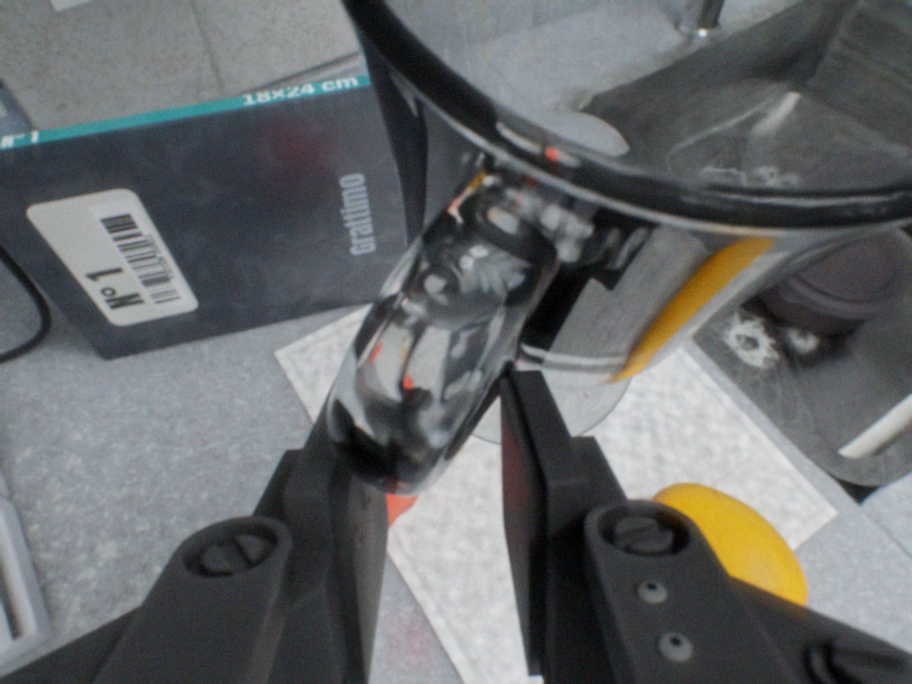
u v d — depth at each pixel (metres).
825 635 0.058
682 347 0.542
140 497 0.463
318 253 0.485
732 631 0.051
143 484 0.468
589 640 0.066
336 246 0.484
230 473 0.474
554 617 0.070
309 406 0.500
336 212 0.457
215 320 0.513
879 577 0.448
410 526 0.453
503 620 0.422
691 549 0.062
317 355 0.523
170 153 0.382
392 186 0.452
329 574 0.070
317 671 0.069
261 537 0.070
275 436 0.490
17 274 0.439
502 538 0.451
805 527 0.461
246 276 0.483
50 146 0.358
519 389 0.097
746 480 0.477
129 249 0.431
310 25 0.558
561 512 0.071
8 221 0.388
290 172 0.417
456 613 0.424
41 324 0.489
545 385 0.098
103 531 0.450
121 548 0.444
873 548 0.458
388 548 0.445
